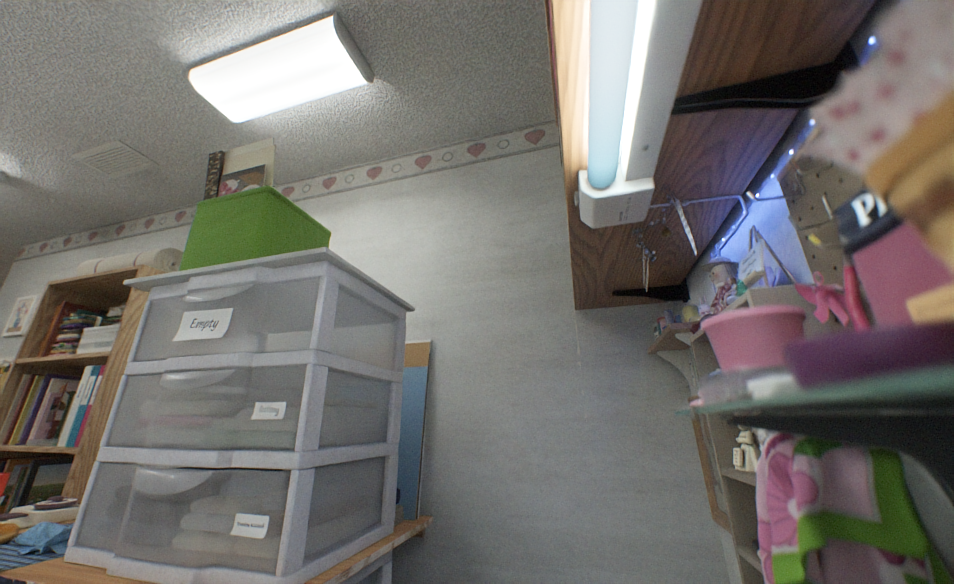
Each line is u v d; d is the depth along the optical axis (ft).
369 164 5.551
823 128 0.509
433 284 4.507
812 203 1.331
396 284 4.675
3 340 7.025
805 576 0.974
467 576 3.359
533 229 4.338
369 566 2.640
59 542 2.613
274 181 6.020
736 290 1.613
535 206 4.433
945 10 0.350
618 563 3.057
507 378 3.848
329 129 4.960
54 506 3.338
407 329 4.408
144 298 4.770
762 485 1.205
